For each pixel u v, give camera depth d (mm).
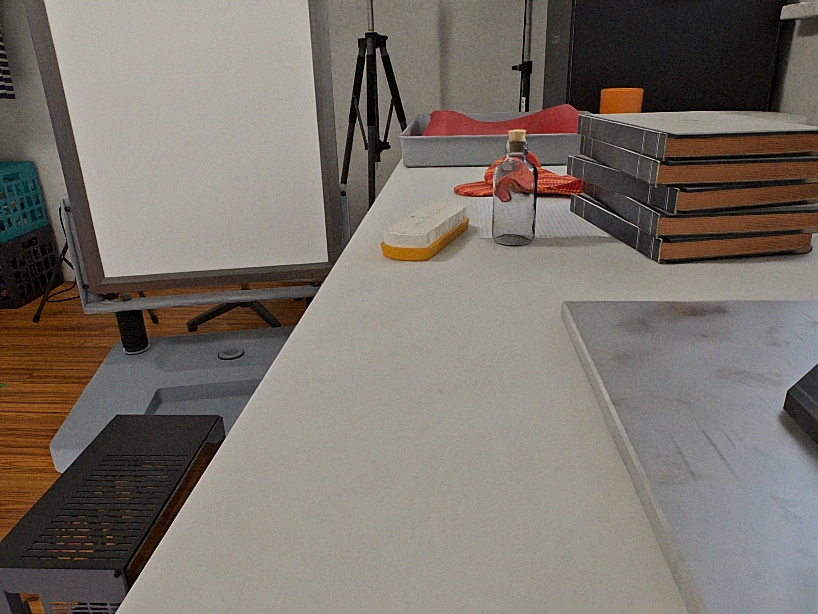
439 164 998
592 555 218
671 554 207
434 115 1173
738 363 322
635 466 247
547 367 350
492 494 250
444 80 2472
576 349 363
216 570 216
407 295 463
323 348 381
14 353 2200
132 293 2751
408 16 2397
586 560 216
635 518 235
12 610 854
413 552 222
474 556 219
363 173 2636
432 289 474
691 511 219
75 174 1505
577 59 1310
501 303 443
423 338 391
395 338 392
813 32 1203
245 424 303
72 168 1499
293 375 350
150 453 1058
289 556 221
